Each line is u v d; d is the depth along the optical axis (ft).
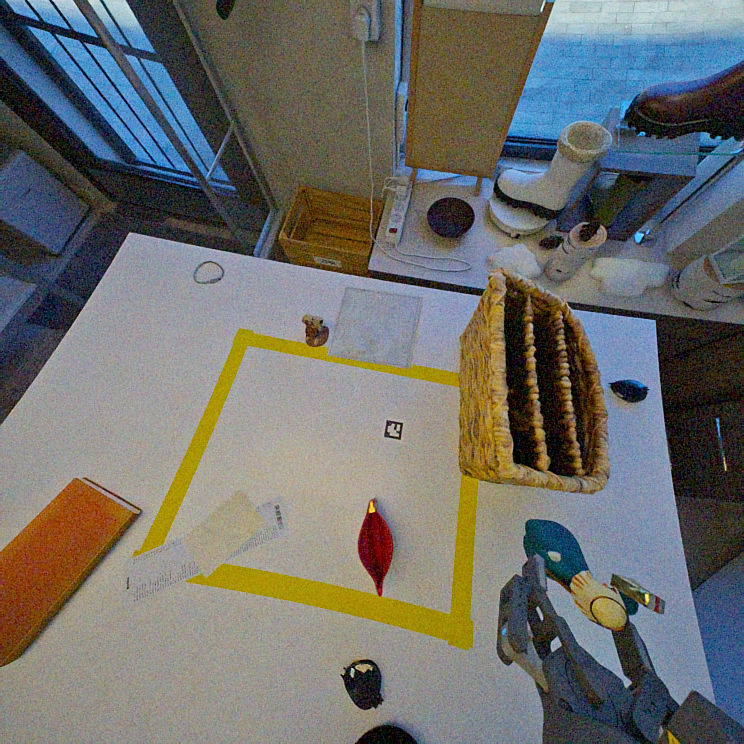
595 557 2.023
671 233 3.817
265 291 2.685
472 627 1.908
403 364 2.444
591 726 0.705
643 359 2.449
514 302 1.992
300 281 2.718
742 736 0.565
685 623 1.932
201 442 2.268
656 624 1.927
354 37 3.197
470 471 1.975
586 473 1.861
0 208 5.206
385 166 4.252
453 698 1.818
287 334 2.549
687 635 1.916
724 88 2.594
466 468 1.984
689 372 4.222
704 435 3.955
